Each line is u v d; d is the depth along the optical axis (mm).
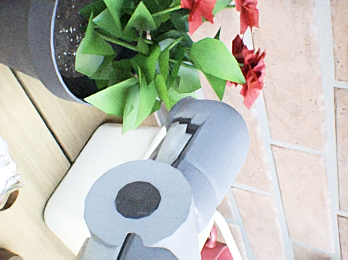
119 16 353
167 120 107
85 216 85
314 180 629
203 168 93
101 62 373
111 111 351
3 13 391
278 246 807
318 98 523
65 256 581
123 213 84
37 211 527
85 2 410
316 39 469
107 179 90
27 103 485
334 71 489
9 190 421
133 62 364
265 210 740
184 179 88
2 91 457
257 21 365
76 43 409
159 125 707
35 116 497
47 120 514
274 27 480
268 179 677
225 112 101
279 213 734
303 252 783
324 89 513
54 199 530
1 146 398
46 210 528
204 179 92
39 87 494
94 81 439
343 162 578
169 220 82
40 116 514
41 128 507
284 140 600
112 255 80
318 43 473
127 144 542
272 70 524
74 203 516
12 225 501
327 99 521
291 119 566
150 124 676
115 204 85
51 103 512
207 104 102
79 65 376
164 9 358
